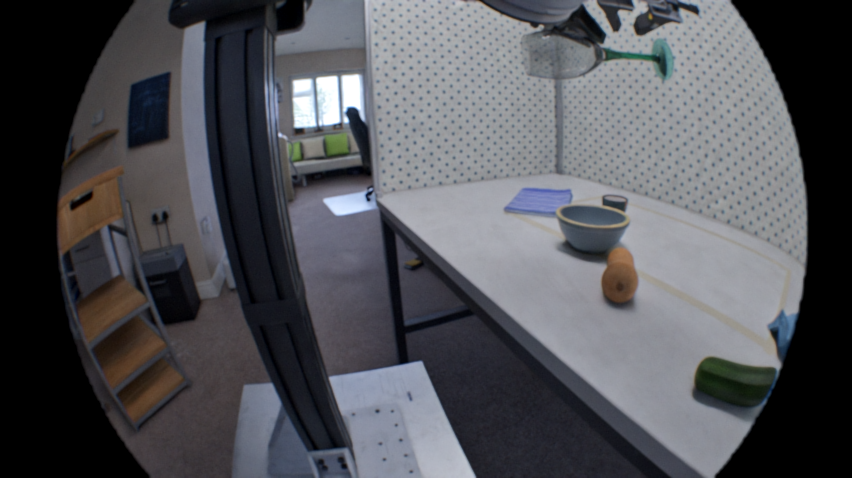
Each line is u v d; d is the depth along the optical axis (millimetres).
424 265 2245
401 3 922
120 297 860
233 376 1183
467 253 622
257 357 1329
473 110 1137
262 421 495
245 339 1452
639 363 298
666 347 311
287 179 4182
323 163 5208
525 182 1204
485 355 1356
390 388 607
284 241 286
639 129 931
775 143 427
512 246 642
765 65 331
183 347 1315
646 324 362
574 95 1178
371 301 1827
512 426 974
